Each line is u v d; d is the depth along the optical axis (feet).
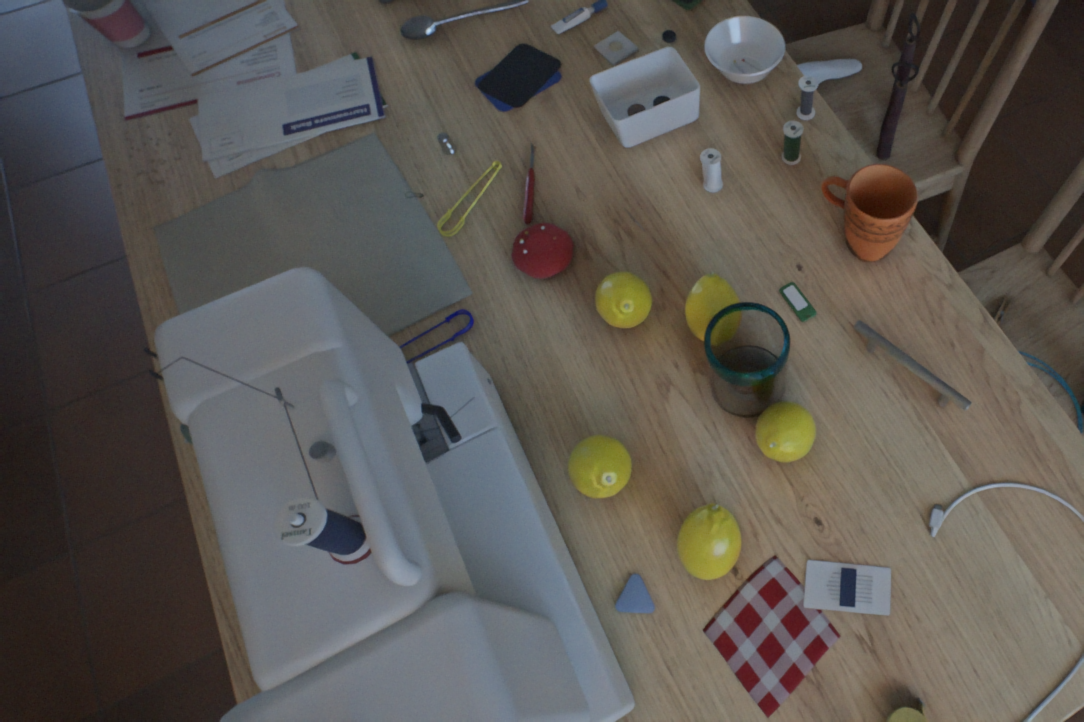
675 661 2.144
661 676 2.126
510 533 2.009
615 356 2.552
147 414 4.930
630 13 3.264
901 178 2.577
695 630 2.182
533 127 2.969
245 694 2.066
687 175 2.895
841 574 2.256
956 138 4.284
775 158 2.948
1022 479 2.418
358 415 1.447
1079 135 6.282
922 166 4.186
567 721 1.567
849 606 2.217
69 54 6.246
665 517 2.321
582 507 2.325
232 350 1.477
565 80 3.082
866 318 2.653
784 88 3.109
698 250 2.749
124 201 2.746
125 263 5.411
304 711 1.216
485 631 1.321
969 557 2.304
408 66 3.083
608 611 2.196
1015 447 2.464
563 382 2.503
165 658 4.307
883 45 4.563
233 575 1.309
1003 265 3.922
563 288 2.658
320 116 2.935
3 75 6.121
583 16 3.204
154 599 4.442
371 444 1.426
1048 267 3.927
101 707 4.189
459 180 2.844
